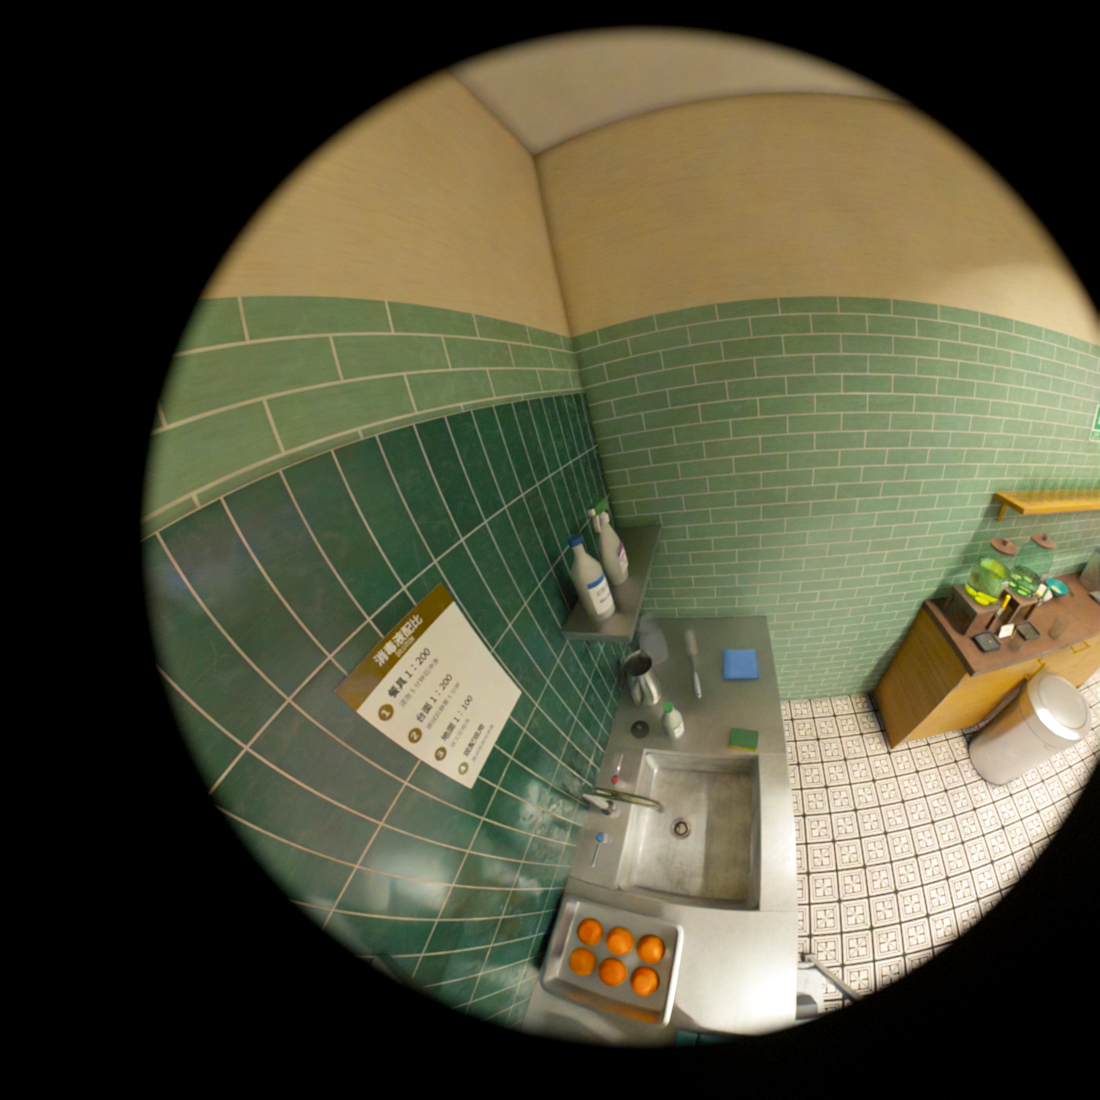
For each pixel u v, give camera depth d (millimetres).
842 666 1361
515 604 527
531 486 606
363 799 170
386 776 209
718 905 409
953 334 509
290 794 100
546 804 492
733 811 734
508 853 342
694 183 486
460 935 170
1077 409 378
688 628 1301
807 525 992
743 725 835
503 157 353
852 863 690
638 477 1035
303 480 177
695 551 1153
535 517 617
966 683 720
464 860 255
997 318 410
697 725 875
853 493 886
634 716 951
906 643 1150
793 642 1322
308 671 163
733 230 551
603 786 728
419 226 243
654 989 204
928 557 923
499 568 492
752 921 325
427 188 223
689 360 792
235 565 109
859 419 756
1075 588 596
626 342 796
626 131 400
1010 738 590
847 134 274
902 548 937
